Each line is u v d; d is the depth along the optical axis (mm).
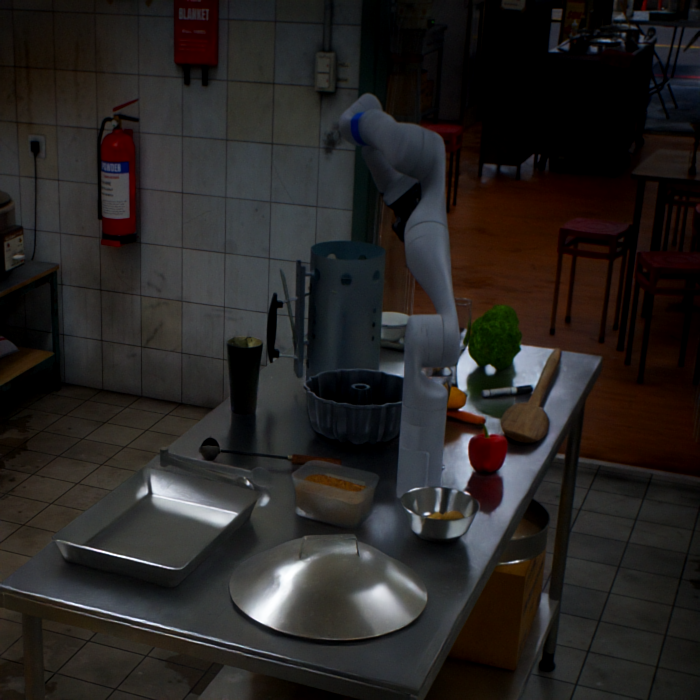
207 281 5632
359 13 4985
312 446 3025
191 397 5855
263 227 5439
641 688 3819
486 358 3463
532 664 3517
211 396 5809
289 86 5195
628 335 6289
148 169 5577
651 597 4300
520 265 7954
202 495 2737
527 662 3519
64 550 2497
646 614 4201
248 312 5597
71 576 2466
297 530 2638
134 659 3964
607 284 6524
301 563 2361
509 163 10154
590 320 6972
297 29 5107
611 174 10262
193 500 2746
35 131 5749
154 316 5799
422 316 2654
